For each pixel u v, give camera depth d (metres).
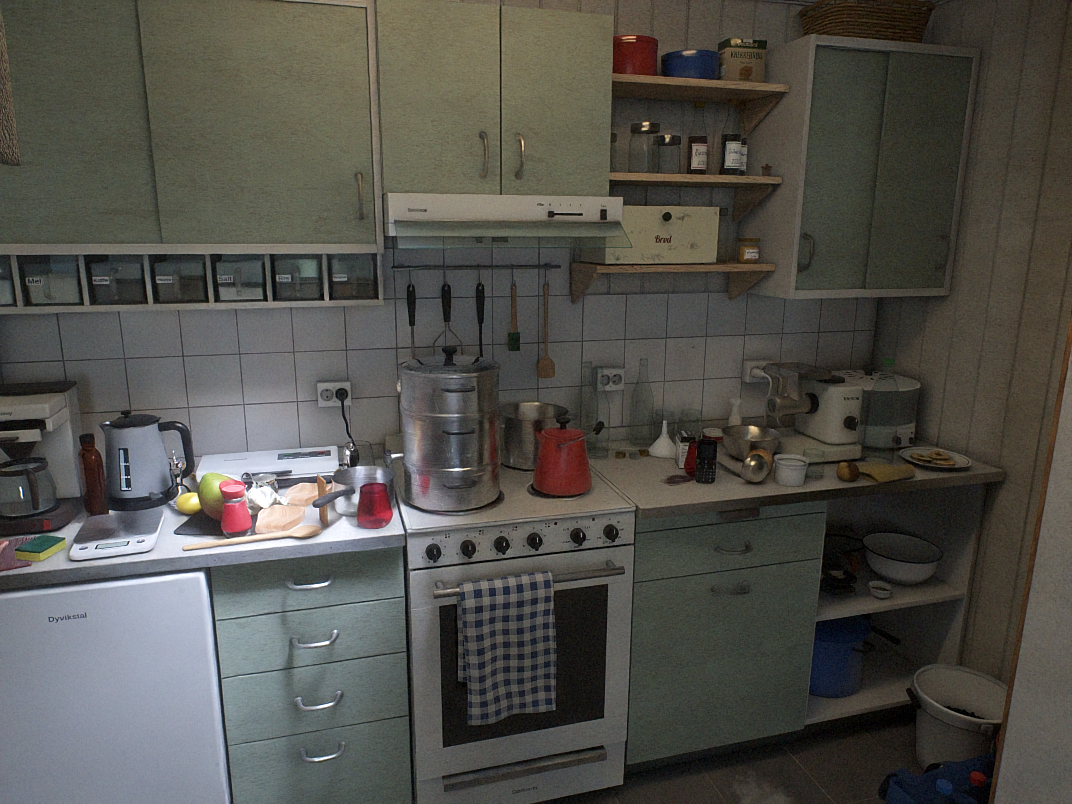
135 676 1.642
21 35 1.597
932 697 2.346
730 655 2.132
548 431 1.984
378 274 1.967
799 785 2.182
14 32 1.593
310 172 1.795
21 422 1.773
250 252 1.791
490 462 1.874
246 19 1.688
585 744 2.036
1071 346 1.392
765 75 2.279
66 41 1.621
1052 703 1.448
